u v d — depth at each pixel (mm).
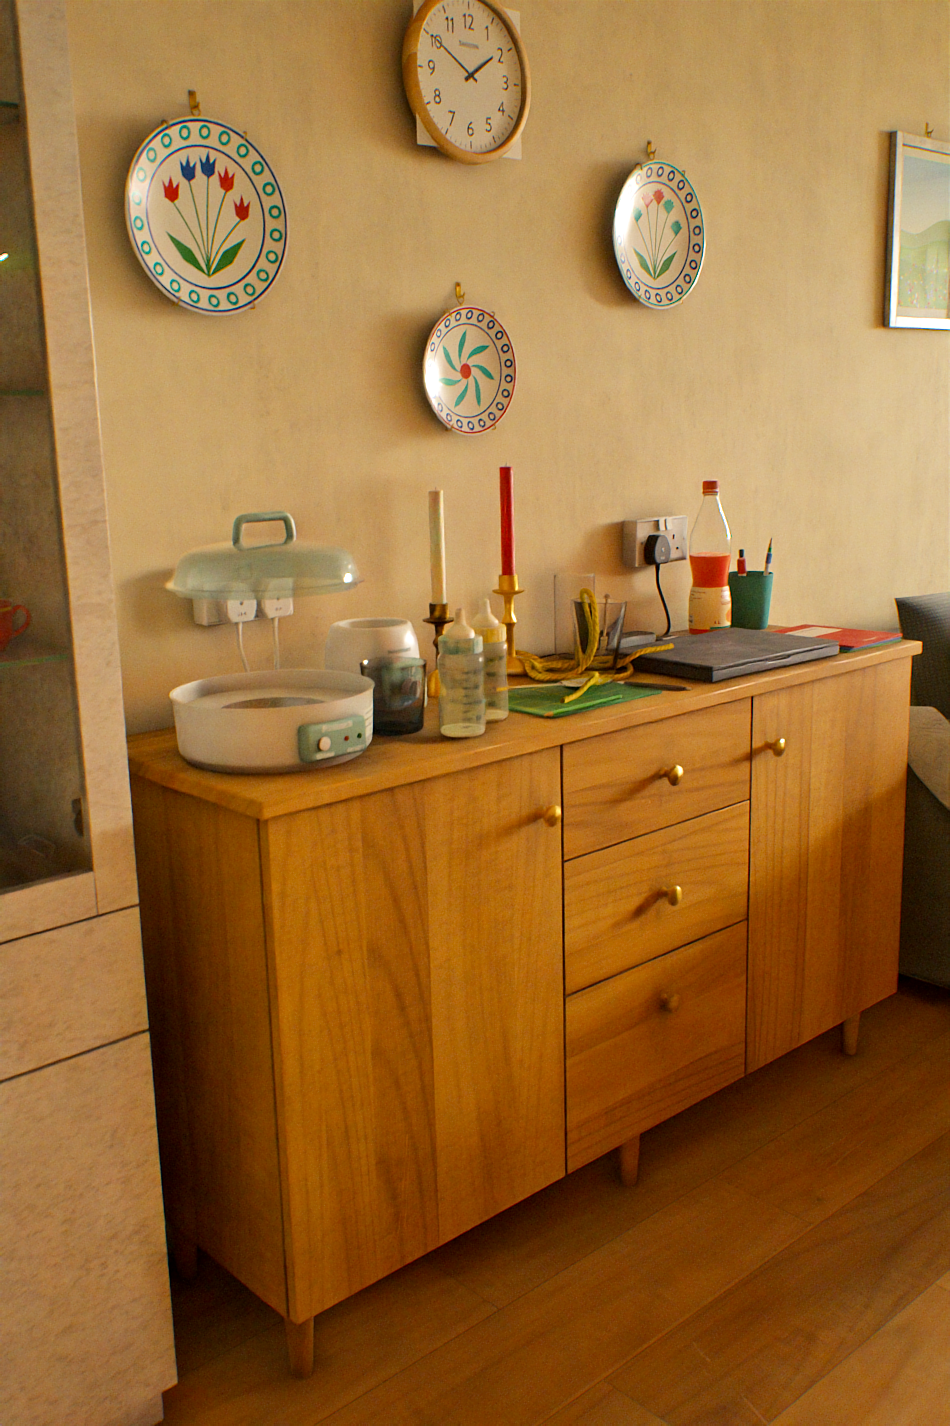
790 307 2693
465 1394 1695
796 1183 2140
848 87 2722
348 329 1980
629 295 2374
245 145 1795
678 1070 2091
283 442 1931
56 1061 1449
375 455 2045
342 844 1577
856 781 2328
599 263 2312
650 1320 1824
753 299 2610
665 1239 2003
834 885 2326
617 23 2263
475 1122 1796
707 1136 2286
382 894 1629
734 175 2521
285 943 1540
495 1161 1834
